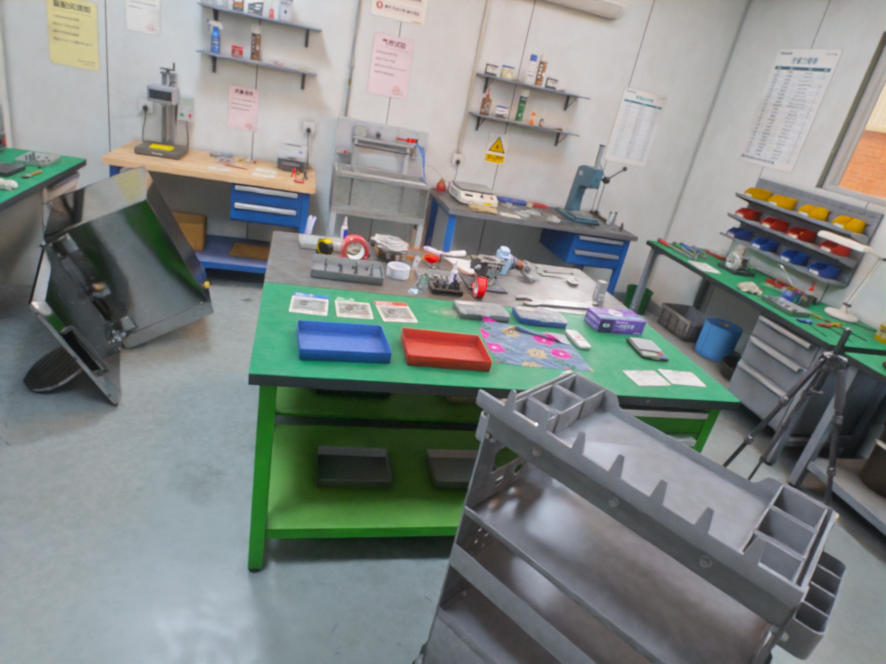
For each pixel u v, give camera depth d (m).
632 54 4.616
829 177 3.882
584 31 4.454
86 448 2.326
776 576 0.835
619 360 2.173
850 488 2.877
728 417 3.788
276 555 2.035
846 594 2.436
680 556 1.009
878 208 3.473
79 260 2.719
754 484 1.242
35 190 2.715
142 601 1.767
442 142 4.591
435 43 4.255
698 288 4.965
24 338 2.963
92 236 2.686
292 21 3.985
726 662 1.129
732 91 4.751
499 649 1.466
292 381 1.610
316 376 1.623
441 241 4.965
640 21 4.514
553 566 1.276
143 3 3.741
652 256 4.536
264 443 1.725
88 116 3.959
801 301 3.551
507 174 4.831
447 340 2.006
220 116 4.149
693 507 1.157
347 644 1.778
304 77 4.154
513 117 4.629
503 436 1.235
